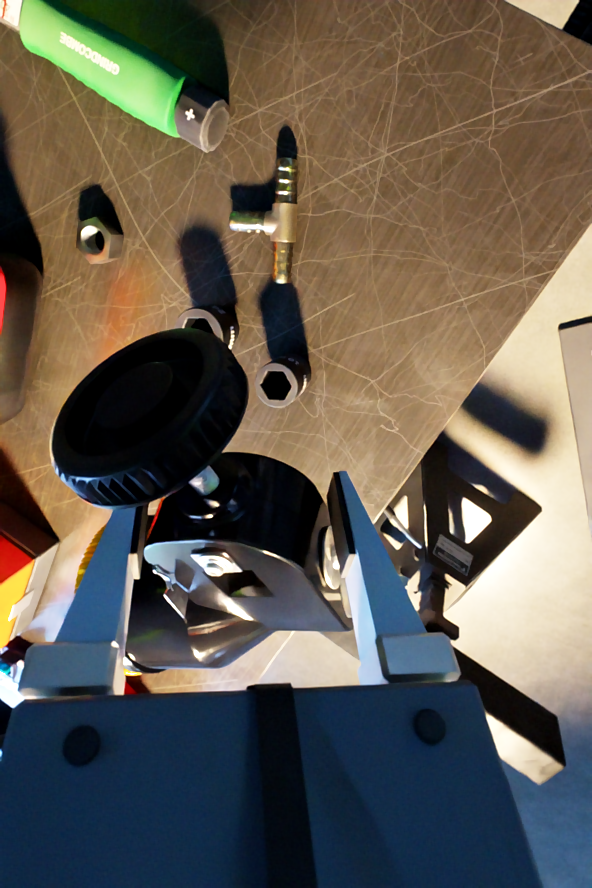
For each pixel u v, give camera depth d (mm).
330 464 404
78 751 89
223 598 178
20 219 421
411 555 831
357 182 331
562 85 281
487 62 288
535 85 285
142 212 385
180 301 399
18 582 497
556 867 1198
